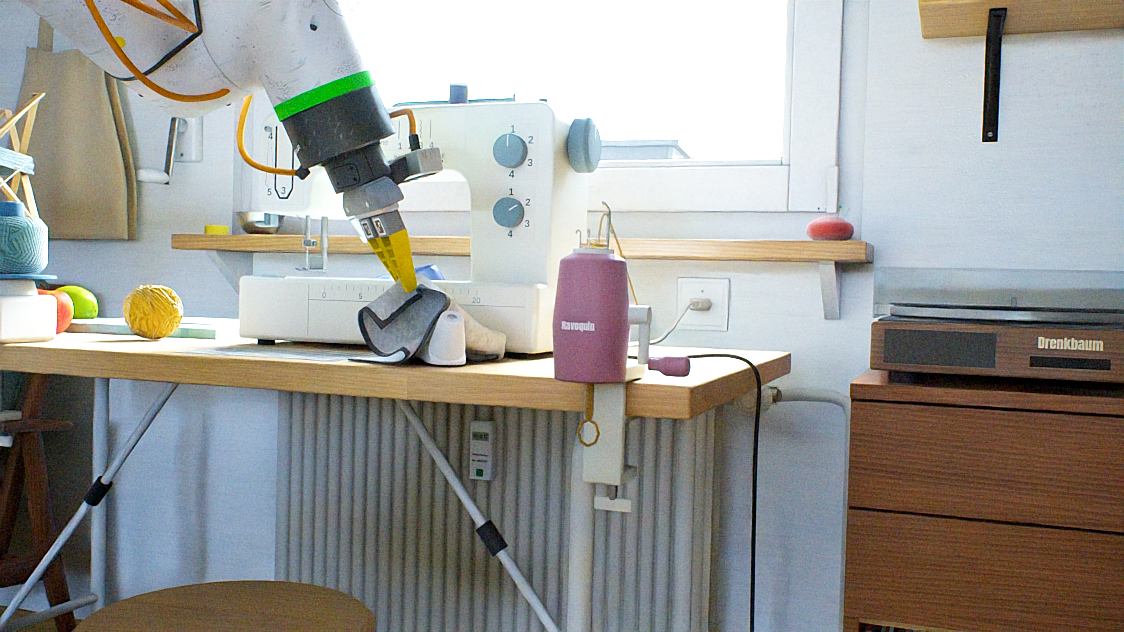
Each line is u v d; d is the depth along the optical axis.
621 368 0.860
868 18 1.661
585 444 0.878
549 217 1.183
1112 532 1.129
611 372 0.852
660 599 1.637
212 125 2.079
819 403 1.673
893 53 1.626
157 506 2.140
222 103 1.049
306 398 1.860
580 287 0.847
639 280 1.775
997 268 1.578
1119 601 1.117
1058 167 1.547
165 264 2.124
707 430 1.615
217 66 1.002
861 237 1.647
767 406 1.527
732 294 1.720
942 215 1.604
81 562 2.212
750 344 1.710
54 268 2.227
